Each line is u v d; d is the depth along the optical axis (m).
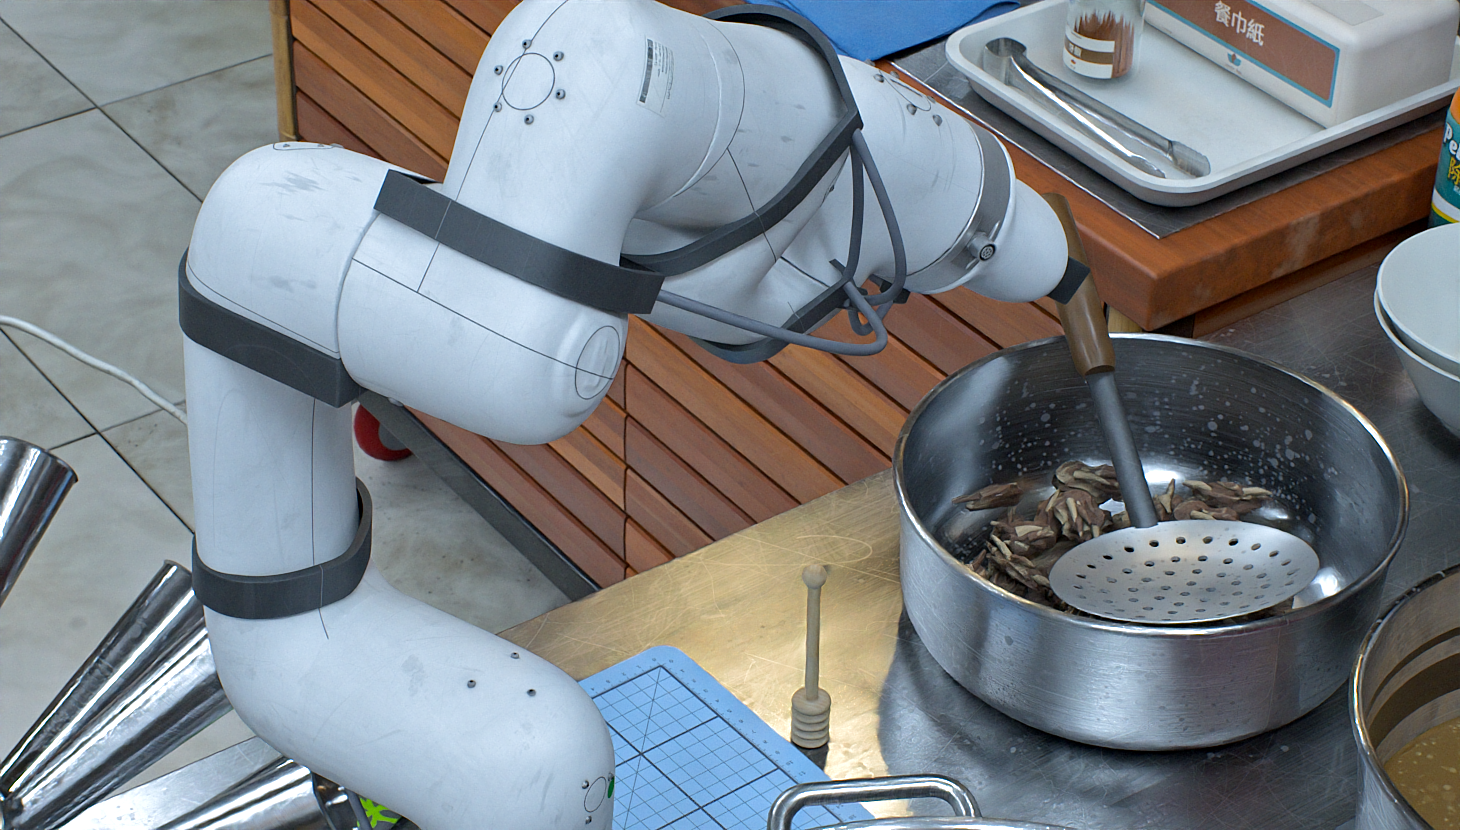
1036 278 1.376
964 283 1.376
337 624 1.255
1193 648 1.563
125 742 1.354
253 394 1.190
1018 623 1.582
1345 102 2.038
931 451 1.732
